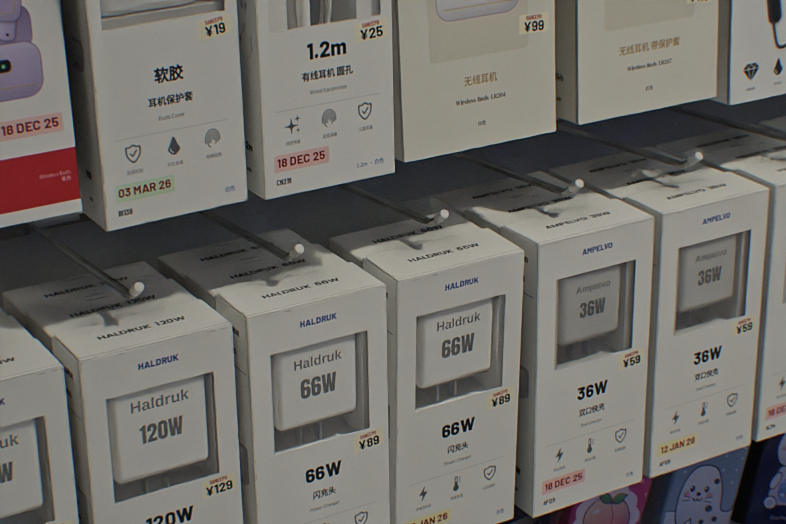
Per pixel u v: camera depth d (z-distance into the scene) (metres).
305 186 0.937
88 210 0.906
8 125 0.848
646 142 1.376
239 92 0.901
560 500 1.095
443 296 0.993
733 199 1.087
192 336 0.911
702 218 1.078
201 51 0.882
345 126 0.938
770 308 1.138
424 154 0.980
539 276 1.024
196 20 0.874
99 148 0.870
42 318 0.936
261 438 0.957
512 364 1.041
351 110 0.937
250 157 0.932
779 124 1.240
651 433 1.119
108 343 0.899
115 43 0.855
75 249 1.145
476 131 0.994
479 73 0.984
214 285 0.974
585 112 1.032
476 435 1.047
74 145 0.869
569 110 1.037
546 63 1.007
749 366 1.146
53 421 0.885
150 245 1.173
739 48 1.085
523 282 1.038
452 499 1.056
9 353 0.890
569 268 1.034
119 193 0.885
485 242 1.021
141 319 0.927
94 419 0.897
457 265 0.991
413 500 1.039
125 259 1.166
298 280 0.972
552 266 1.027
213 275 0.987
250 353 0.934
